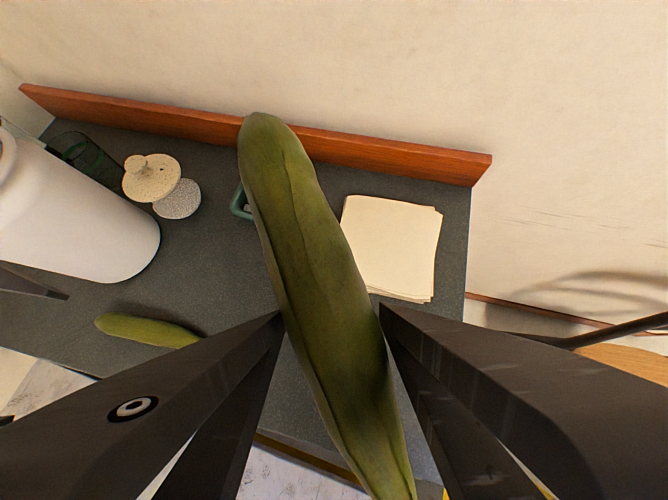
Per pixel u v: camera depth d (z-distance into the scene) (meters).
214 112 0.493
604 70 0.285
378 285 0.370
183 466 0.058
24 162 0.277
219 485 0.055
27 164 0.278
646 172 0.390
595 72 0.288
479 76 0.320
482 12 0.264
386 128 0.429
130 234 0.389
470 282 1.063
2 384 0.615
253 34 0.339
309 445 0.830
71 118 0.571
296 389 0.360
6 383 0.622
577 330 1.208
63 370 0.421
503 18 0.264
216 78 0.419
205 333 0.394
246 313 0.402
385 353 0.087
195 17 0.337
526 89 0.321
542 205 0.514
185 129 0.507
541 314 1.228
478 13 0.265
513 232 0.632
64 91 0.509
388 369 0.085
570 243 0.617
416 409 0.072
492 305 1.267
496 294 1.129
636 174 0.397
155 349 0.389
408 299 0.394
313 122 0.456
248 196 0.107
